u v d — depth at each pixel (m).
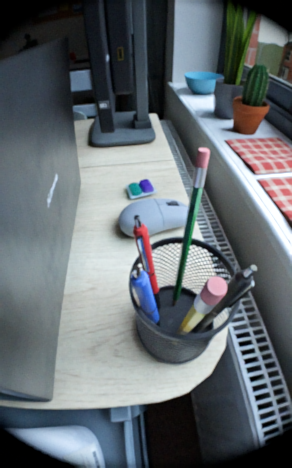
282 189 0.365
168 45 0.876
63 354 0.206
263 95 0.455
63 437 0.130
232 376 0.301
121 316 0.232
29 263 0.139
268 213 0.332
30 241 0.142
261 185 0.379
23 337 0.123
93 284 0.259
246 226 0.423
